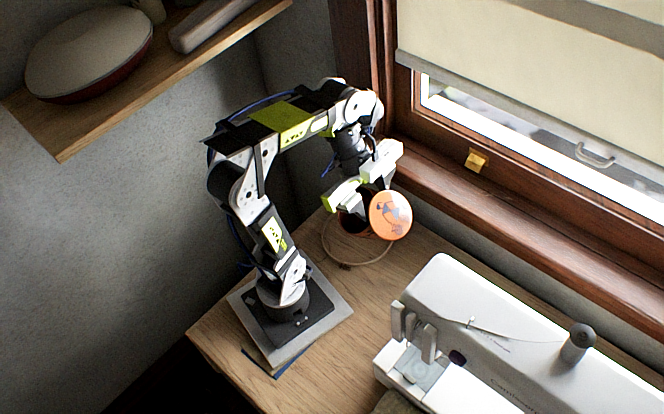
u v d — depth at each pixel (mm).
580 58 678
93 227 1144
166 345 1562
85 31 778
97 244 1176
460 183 1000
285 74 1230
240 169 740
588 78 689
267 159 738
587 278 846
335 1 906
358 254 1137
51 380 1270
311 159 1427
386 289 1077
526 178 928
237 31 896
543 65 727
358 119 933
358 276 1104
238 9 909
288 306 984
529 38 715
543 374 649
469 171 1016
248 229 882
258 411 1685
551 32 684
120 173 1129
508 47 750
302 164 1489
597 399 622
